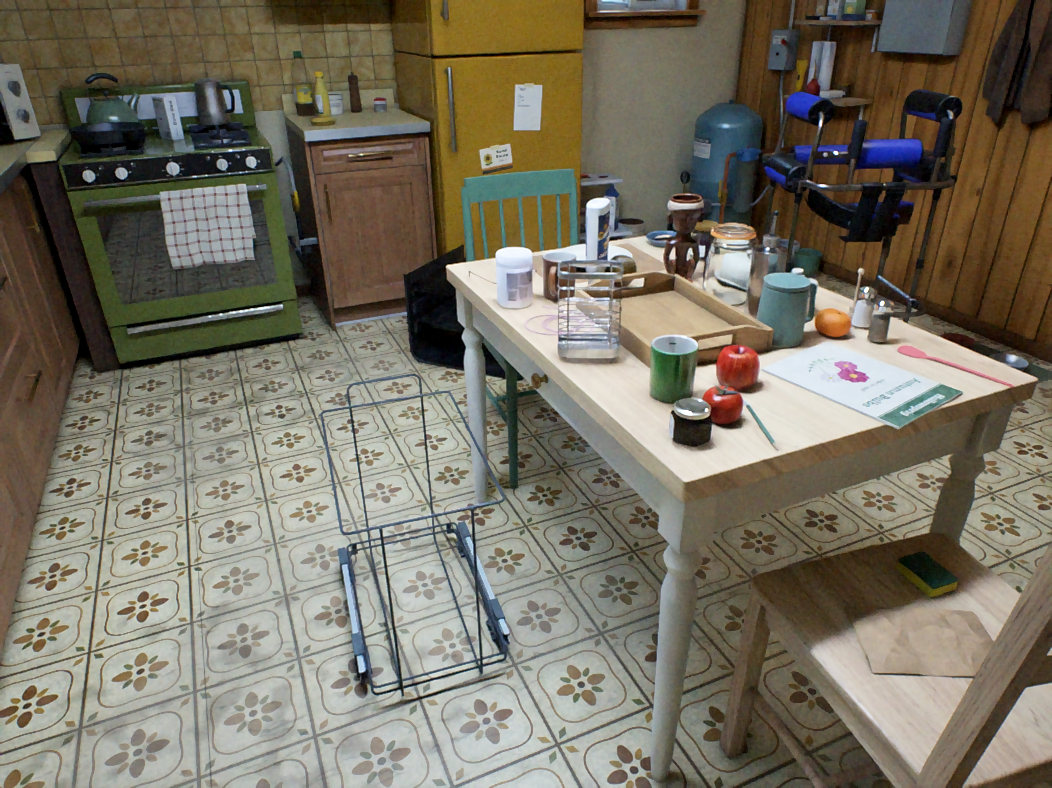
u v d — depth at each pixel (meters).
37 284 2.619
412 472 2.412
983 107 3.113
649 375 1.274
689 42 4.217
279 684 1.662
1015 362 3.020
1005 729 1.019
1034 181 2.982
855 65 3.658
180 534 2.144
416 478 2.381
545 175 2.386
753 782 1.437
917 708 1.051
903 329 1.519
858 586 1.271
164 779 1.461
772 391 1.287
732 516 1.187
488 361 3.124
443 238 3.455
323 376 3.051
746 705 1.412
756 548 2.051
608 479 2.359
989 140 3.118
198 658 1.733
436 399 2.857
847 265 3.958
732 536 2.099
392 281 3.497
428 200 3.408
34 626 1.831
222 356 3.242
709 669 1.682
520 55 3.182
